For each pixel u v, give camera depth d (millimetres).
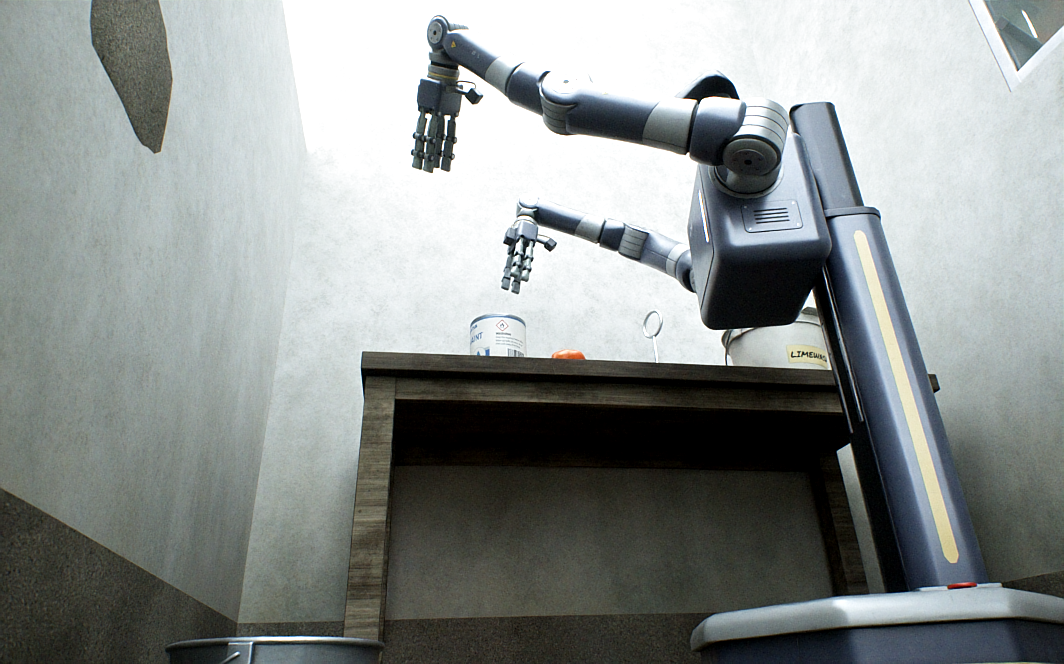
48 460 751
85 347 826
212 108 1277
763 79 2816
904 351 1163
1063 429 1444
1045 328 1497
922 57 1911
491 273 2220
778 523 2003
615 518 1929
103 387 880
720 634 962
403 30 2634
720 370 1589
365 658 981
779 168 1233
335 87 2455
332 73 2482
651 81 2736
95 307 847
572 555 1865
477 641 1735
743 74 2841
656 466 1967
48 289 734
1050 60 1515
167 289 1092
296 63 2475
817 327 1873
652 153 2568
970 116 1732
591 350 2154
